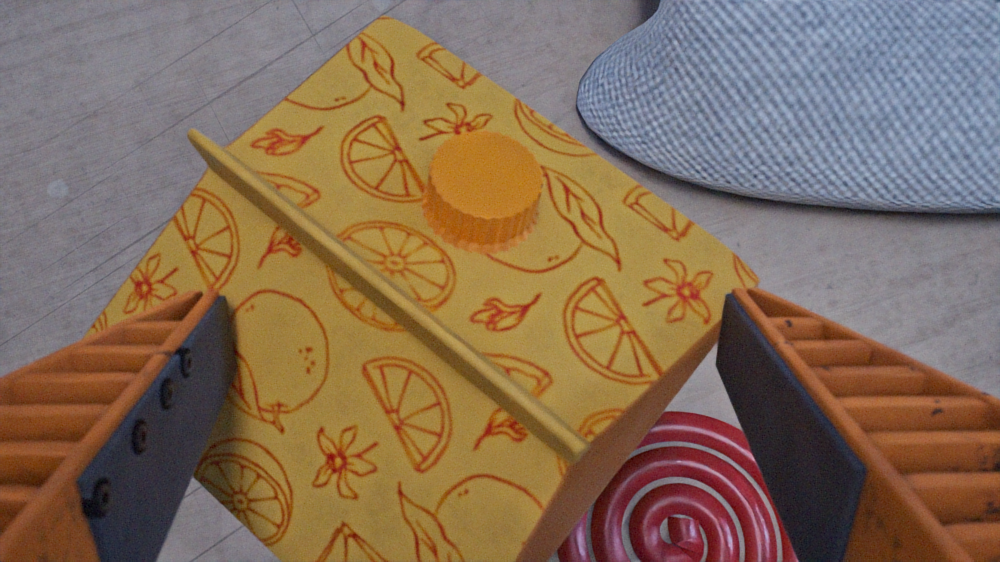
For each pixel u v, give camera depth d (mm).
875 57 306
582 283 132
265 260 133
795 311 124
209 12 404
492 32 385
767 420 113
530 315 128
